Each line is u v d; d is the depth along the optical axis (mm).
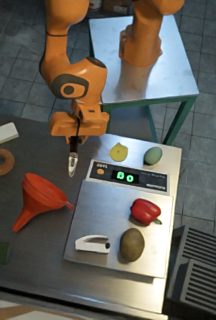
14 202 1029
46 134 1142
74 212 935
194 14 2684
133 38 1160
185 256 1602
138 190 972
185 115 1361
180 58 1282
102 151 1121
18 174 1072
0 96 2248
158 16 1063
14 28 2536
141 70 1248
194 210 1940
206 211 1941
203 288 1360
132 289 930
